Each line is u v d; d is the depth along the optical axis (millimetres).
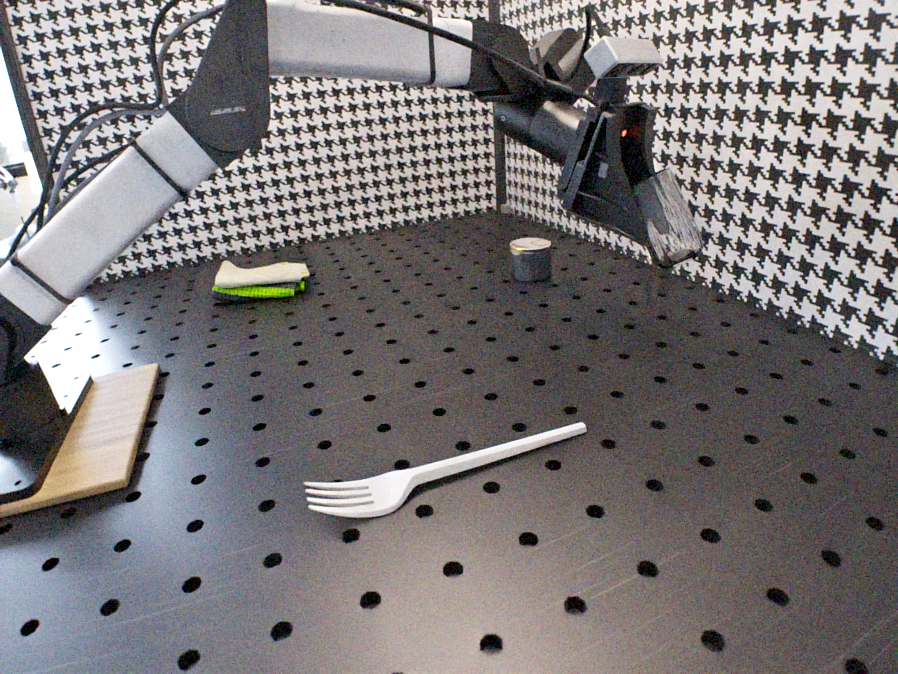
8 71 674
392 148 991
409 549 293
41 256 342
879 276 422
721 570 258
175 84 799
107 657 230
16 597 262
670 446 358
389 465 365
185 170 363
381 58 398
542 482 337
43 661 225
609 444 375
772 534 275
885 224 405
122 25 730
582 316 579
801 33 429
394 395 453
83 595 266
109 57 742
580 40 473
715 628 227
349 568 283
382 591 267
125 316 696
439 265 793
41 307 349
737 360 461
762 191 524
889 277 413
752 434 360
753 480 317
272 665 229
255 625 250
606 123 404
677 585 253
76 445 393
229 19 323
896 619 211
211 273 857
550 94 500
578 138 431
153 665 227
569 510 311
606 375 456
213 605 261
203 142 349
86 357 576
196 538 308
